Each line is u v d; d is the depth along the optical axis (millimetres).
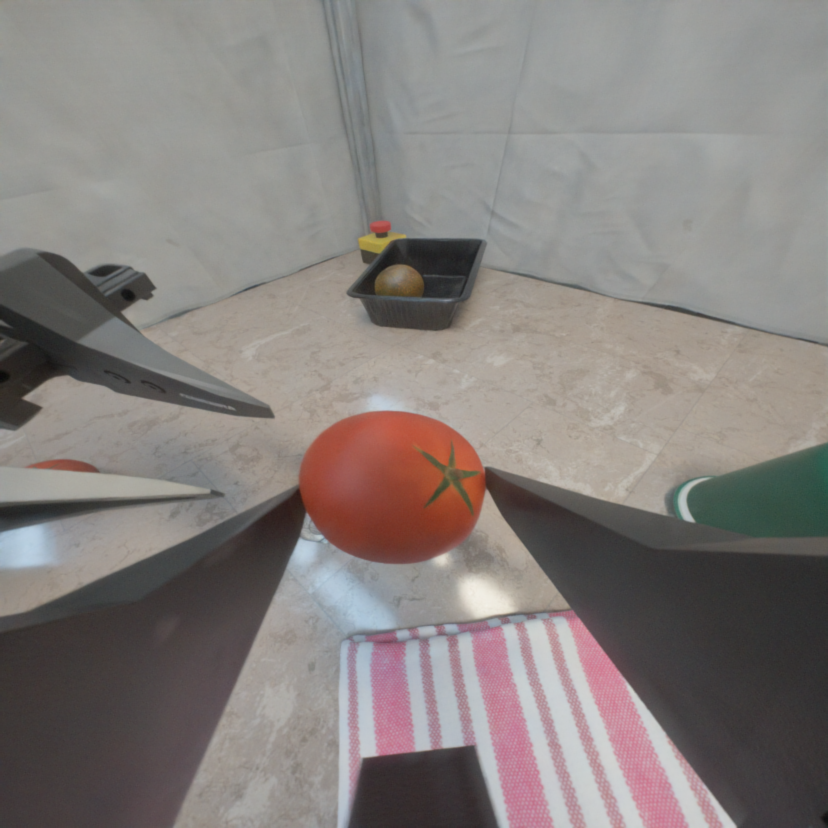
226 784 152
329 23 370
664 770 138
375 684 158
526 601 195
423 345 390
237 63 353
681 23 244
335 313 462
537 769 141
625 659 51
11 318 76
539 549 71
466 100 371
